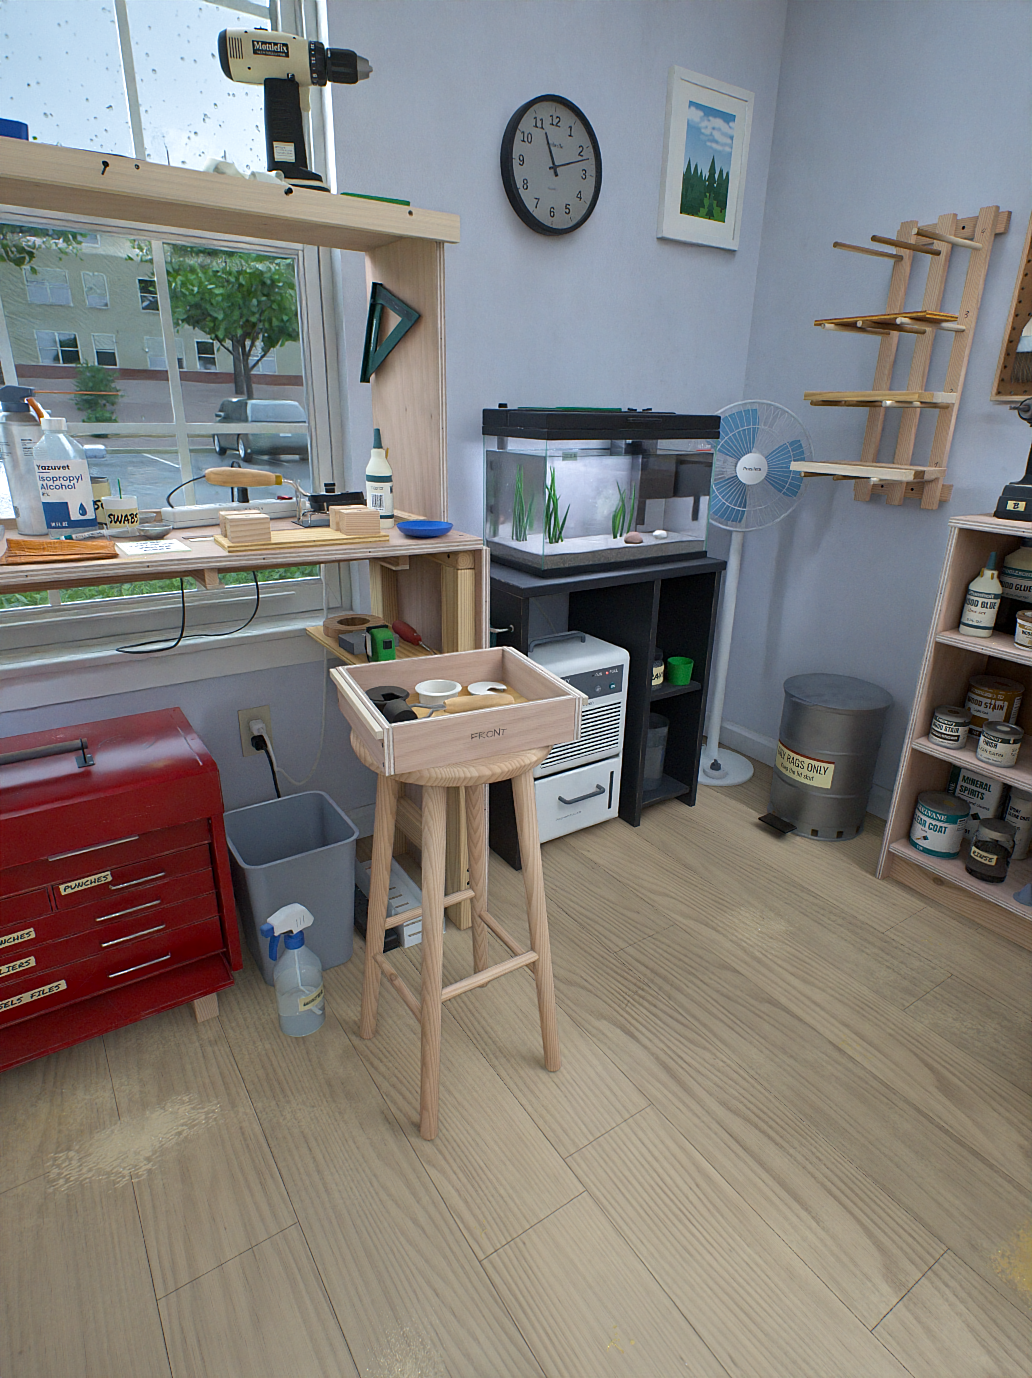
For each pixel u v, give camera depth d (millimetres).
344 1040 1344
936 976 1530
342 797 1912
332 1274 984
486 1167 1127
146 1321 930
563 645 1885
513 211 1698
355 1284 974
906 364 1852
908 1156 1158
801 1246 1030
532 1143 1165
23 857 1107
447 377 1729
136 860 1238
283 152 1229
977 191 1660
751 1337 928
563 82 1672
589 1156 1147
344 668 1127
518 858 1832
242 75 1193
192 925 1328
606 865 1873
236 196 1035
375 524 1273
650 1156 1149
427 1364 894
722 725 2555
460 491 1836
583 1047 1341
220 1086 1249
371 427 1667
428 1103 1144
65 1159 1124
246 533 1172
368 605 1792
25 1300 948
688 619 2027
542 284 1791
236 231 1281
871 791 2133
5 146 892
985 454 1743
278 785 1803
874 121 1811
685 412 2157
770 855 1931
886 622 2016
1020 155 1583
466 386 1762
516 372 1823
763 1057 1329
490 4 1539
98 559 1092
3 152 893
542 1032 1268
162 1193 1079
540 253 1764
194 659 1592
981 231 1634
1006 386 1661
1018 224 1608
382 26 1444
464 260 1669
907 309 1827
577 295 1851
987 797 1778
